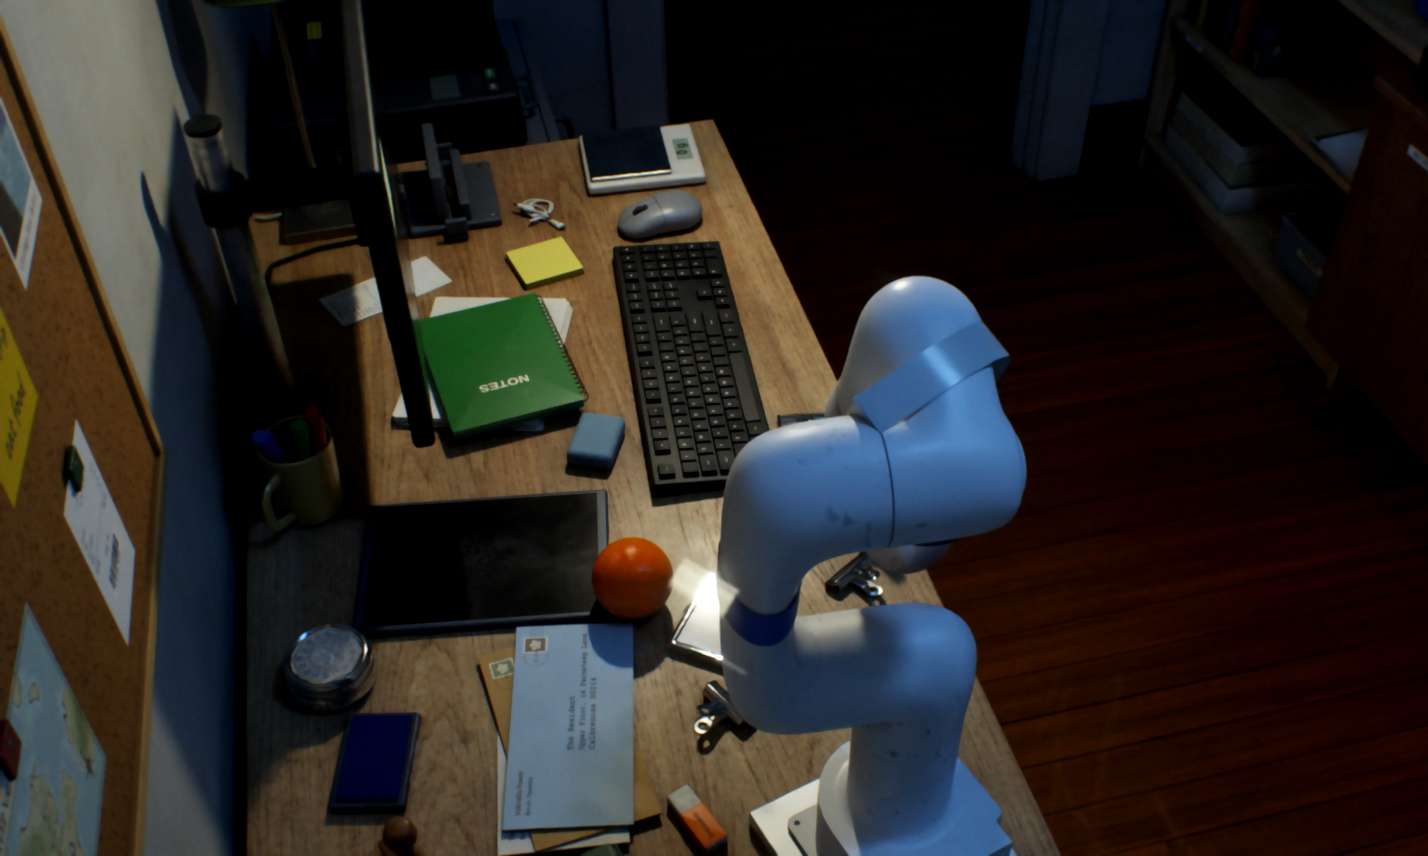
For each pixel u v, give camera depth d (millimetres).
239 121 2105
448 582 1379
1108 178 3274
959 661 952
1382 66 2803
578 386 1566
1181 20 3028
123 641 945
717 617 1338
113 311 1135
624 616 1324
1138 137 3247
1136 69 3143
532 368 1591
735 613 859
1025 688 2210
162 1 1609
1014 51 3227
